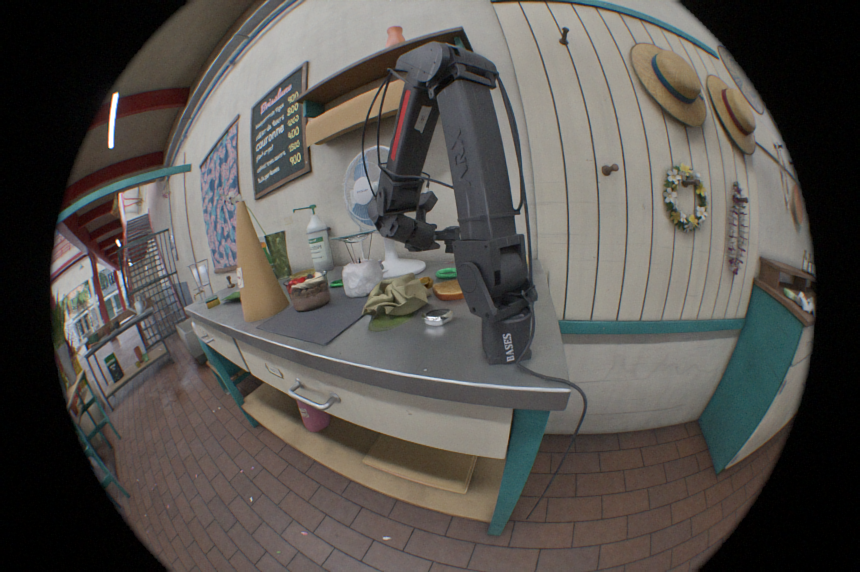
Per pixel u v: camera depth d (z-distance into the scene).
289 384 0.459
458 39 0.418
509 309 0.248
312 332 0.400
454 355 0.301
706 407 0.553
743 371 0.325
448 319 0.383
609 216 0.572
